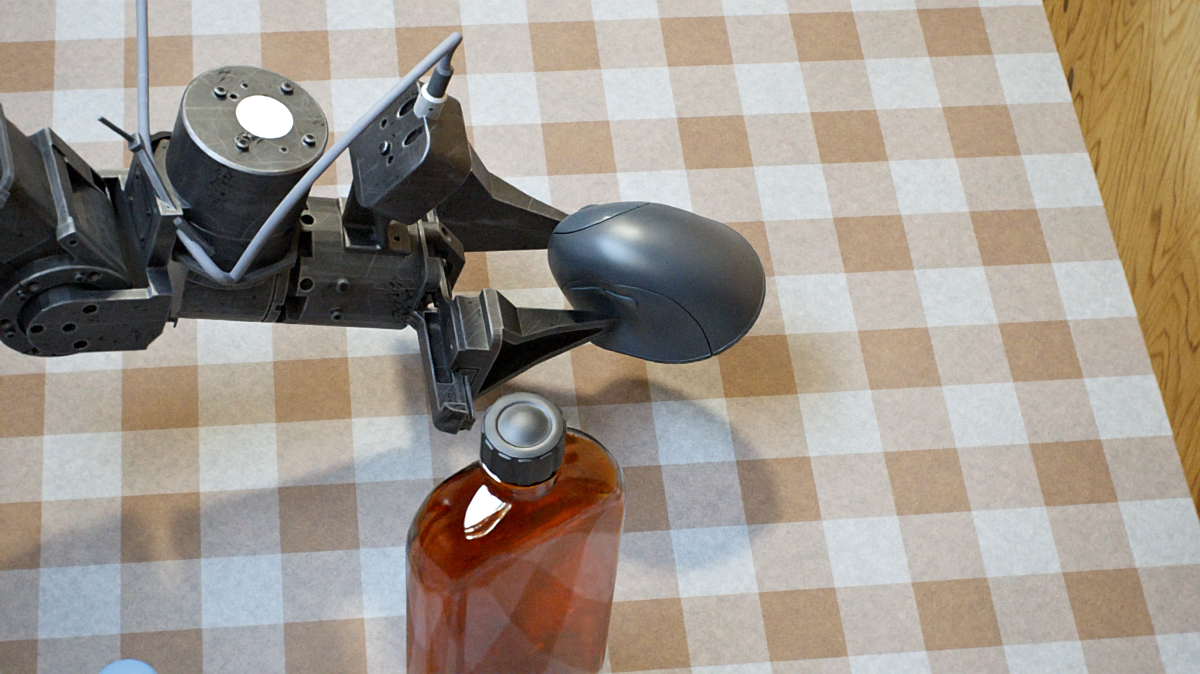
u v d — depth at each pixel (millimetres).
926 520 1121
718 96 1270
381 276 1035
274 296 1022
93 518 1092
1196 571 1114
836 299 1195
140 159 973
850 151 1253
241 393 1138
